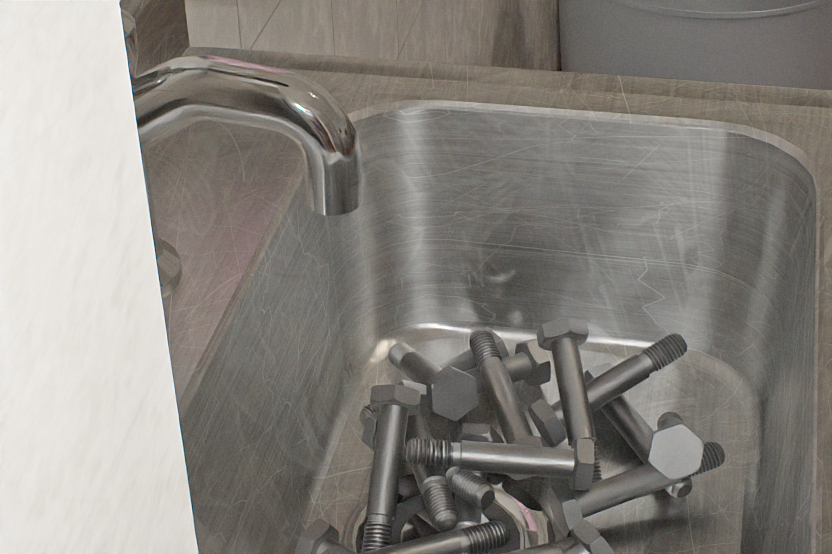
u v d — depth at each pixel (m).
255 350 0.667
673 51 1.716
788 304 0.735
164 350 0.176
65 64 0.141
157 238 0.648
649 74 1.745
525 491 0.727
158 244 0.650
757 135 0.741
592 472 0.688
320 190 0.603
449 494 0.687
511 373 0.774
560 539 0.704
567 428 0.732
